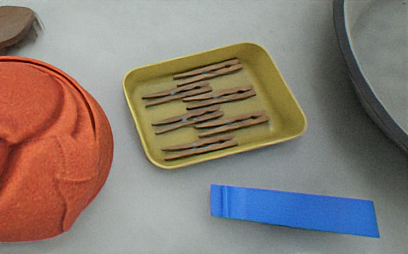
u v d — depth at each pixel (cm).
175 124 39.8
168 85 42.9
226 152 35.2
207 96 40.8
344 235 34.8
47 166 28.1
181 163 35.2
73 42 46.9
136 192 38.4
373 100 29.4
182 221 36.8
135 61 44.9
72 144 29.1
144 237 36.4
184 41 45.4
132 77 41.0
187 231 36.3
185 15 46.9
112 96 43.3
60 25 48.2
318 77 41.7
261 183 37.6
